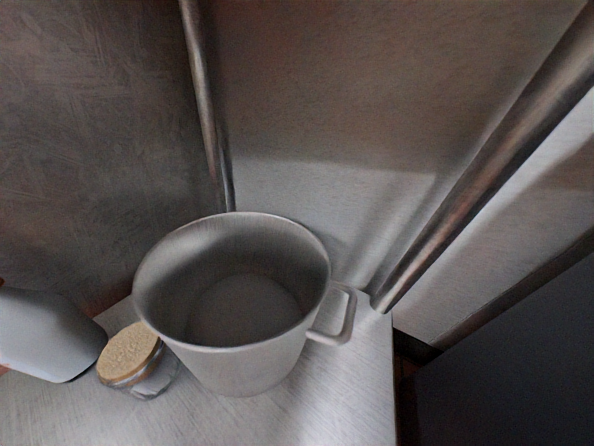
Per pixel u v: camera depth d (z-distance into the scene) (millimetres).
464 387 246
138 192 370
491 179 178
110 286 385
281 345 146
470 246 276
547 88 140
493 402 205
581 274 170
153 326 136
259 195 491
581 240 212
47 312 214
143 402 233
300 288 335
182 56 356
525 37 172
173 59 344
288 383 250
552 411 157
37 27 213
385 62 233
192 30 291
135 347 206
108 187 324
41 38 218
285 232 321
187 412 224
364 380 253
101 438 205
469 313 324
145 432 209
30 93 224
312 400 234
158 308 214
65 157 267
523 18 168
